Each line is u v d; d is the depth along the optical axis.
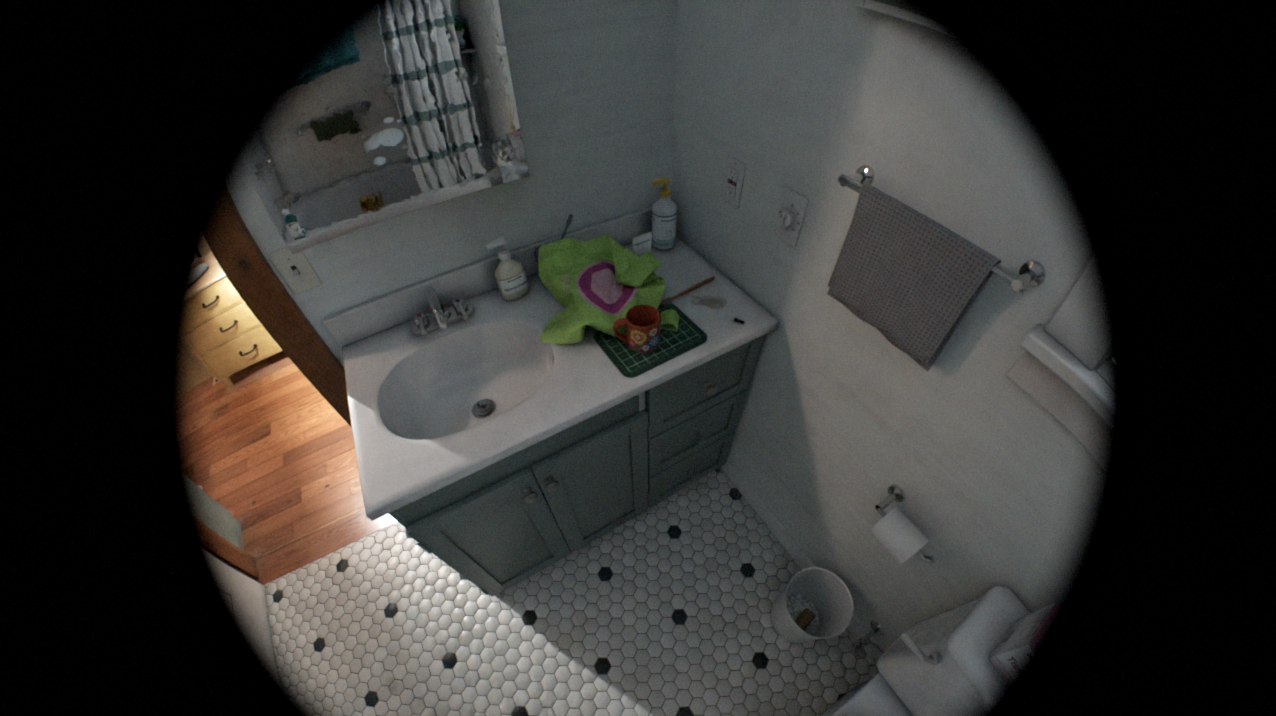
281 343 0.889
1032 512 0.633
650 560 1.510
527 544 1.219
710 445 1.431
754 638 1.336
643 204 1.212
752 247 1.025
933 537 0.869
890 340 0.731
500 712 1.194
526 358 1.111
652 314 0.947
